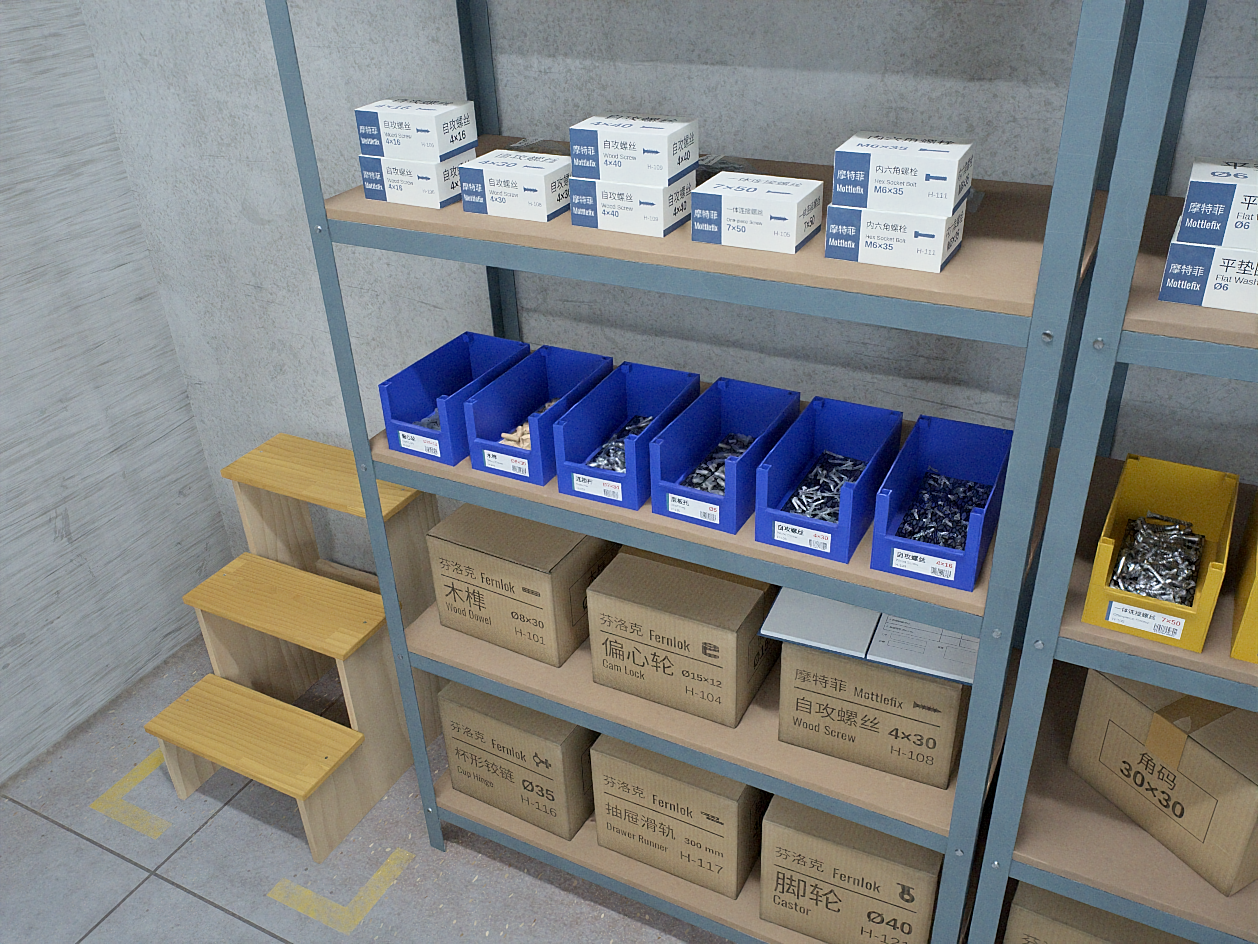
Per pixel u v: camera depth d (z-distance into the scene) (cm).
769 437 145.5
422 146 140.9
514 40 170.1
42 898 206.2
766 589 163.2
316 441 240.0
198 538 266.3
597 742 183.0
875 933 168.9
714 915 180.7
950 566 129.3
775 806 169.5
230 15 194.5
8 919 202.4
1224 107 129.7
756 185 126.2
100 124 220.0
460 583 181.0
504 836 199.4
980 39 138.7
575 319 190.4
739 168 150.7
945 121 145.5
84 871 211.2
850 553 135.9
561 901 200.8
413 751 199.6
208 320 237.8
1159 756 138.9
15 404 216.2
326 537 255.1
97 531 239.7
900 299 114.2
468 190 140.2
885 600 133.5
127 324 235.5
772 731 164.0
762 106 156.3
